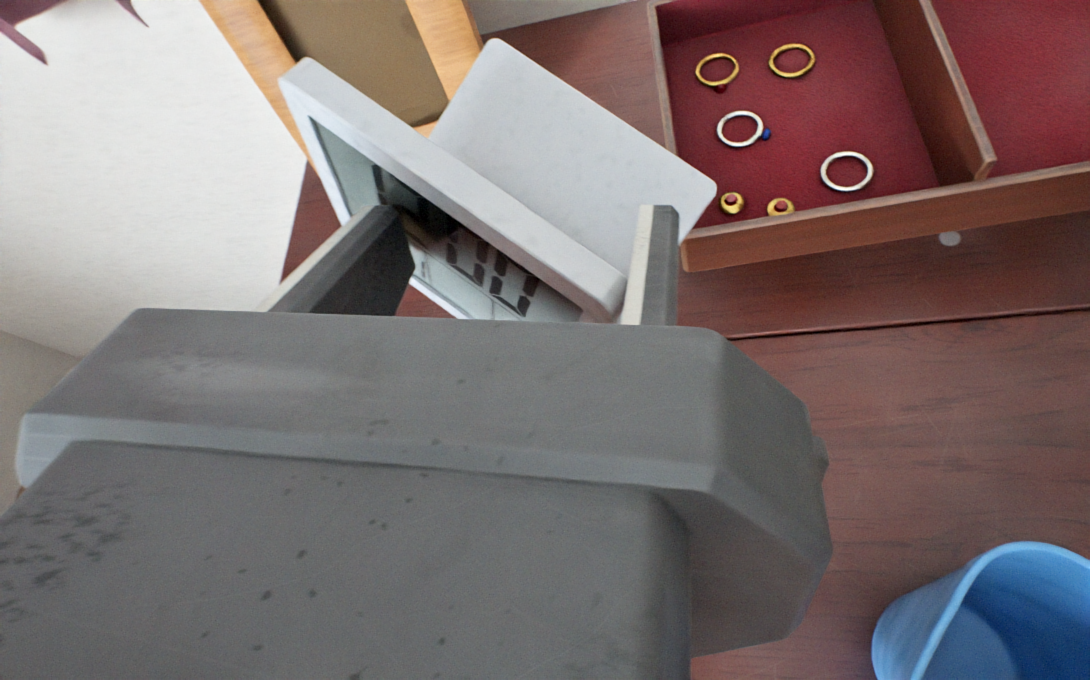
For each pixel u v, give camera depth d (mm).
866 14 286
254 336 85
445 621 55
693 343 75
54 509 69
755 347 284
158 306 903
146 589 60
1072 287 259
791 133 271
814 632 235
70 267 792
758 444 70
